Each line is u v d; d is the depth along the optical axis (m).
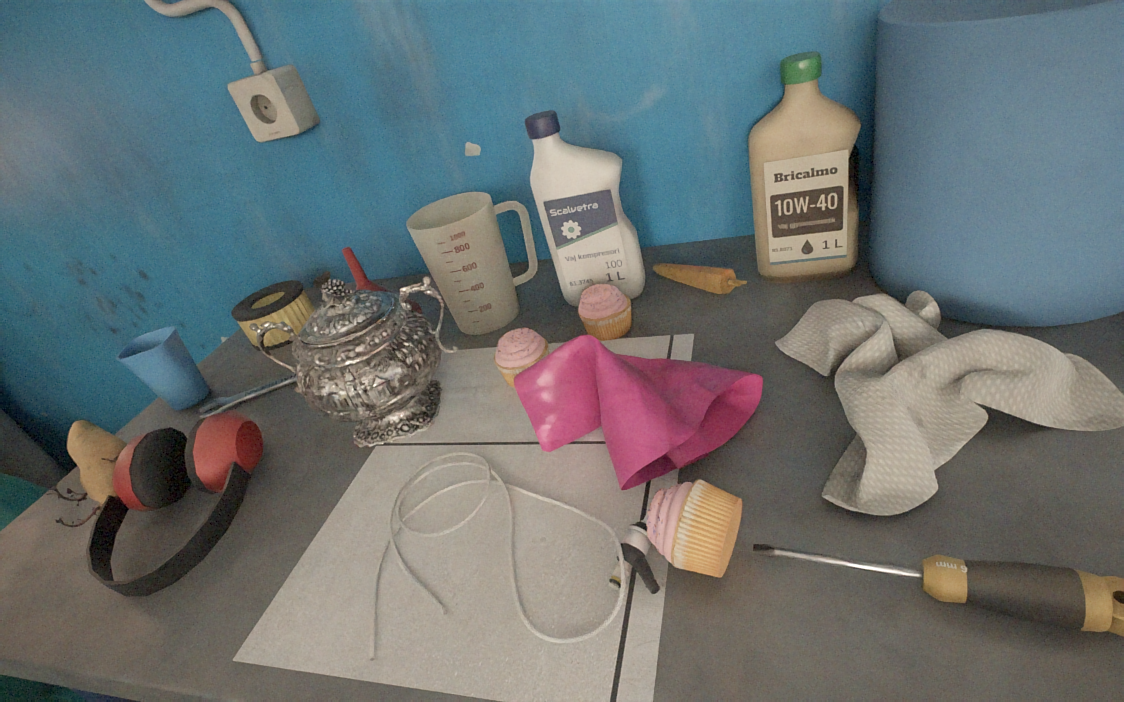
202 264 1.076
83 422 0.672
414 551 0.484
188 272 1.097
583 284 0.725
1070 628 0.318
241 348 0.903
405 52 0.760
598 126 0.760
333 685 0.405
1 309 1.305
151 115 0.907
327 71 0.799
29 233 1.134
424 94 0.787
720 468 0.478
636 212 0.819
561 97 0.748
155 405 0.818
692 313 0.674
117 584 0.504
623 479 0.470
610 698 0.353
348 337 0.544
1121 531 0.360
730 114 0.714
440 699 0.379
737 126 0.721
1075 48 0.399
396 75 0.781
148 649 0.471
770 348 0.588
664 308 0.698
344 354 0.539
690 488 0.392
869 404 0.436
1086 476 0.395
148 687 0.444
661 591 0.401
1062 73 0.409
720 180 0.765
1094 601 0.308
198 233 1.032
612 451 0.484
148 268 1.116
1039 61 0.411
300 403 0.725
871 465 0.414
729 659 0.355
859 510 0.397
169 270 1.106
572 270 0.716
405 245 0.945
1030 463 0.413
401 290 0.573
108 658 0.473
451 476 0.548
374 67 0.781
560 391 0.526
